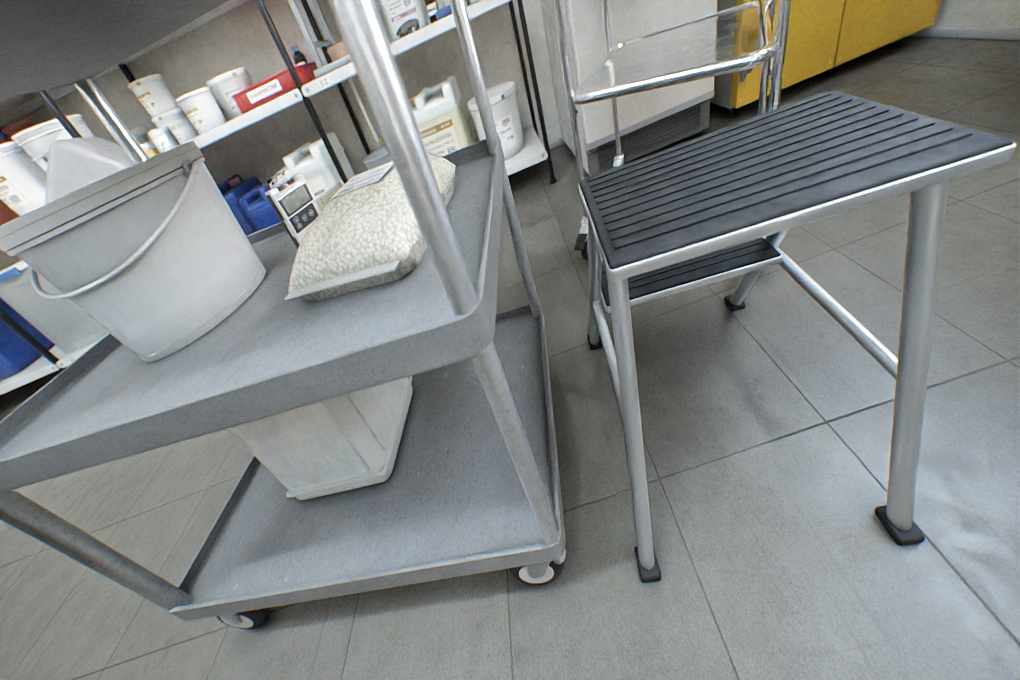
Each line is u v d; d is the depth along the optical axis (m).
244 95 1.449
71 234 0.386
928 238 0.349
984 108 1.040
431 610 0.602
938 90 1.183
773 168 0.367
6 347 1.938
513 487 0.550
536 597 0.565
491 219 0.393
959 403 0.559
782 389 0.665
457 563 0.479
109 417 0.407
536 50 1.857
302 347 0.370
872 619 0.435
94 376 0.519
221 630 0.700
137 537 0.962
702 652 0.463
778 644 0.446
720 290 0.887
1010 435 0.512
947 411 0.557
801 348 0.710
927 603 0.429
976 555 0.443
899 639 0.417
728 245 0.328
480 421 0.661
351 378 0.307
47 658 0.789
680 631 0.483
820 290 0.529
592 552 0.583
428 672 0.544
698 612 0.491
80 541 0.487
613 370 0.553
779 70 0.691
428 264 0.409
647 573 0.528
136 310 0.439
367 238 0.393
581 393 0.810
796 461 0.577
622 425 0.722
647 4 1.252
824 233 0.905
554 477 0.517
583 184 0.494
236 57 1.729
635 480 0.479
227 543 0.658
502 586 0.592
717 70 0.715
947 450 0.523
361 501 0.625
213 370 0.402
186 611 0.571
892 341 0.660
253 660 0.641
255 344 0.413
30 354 2.019
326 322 0.392
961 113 1.059
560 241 1.313
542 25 1.808
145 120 1.809
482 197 0.503
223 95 1.562
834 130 0.379
